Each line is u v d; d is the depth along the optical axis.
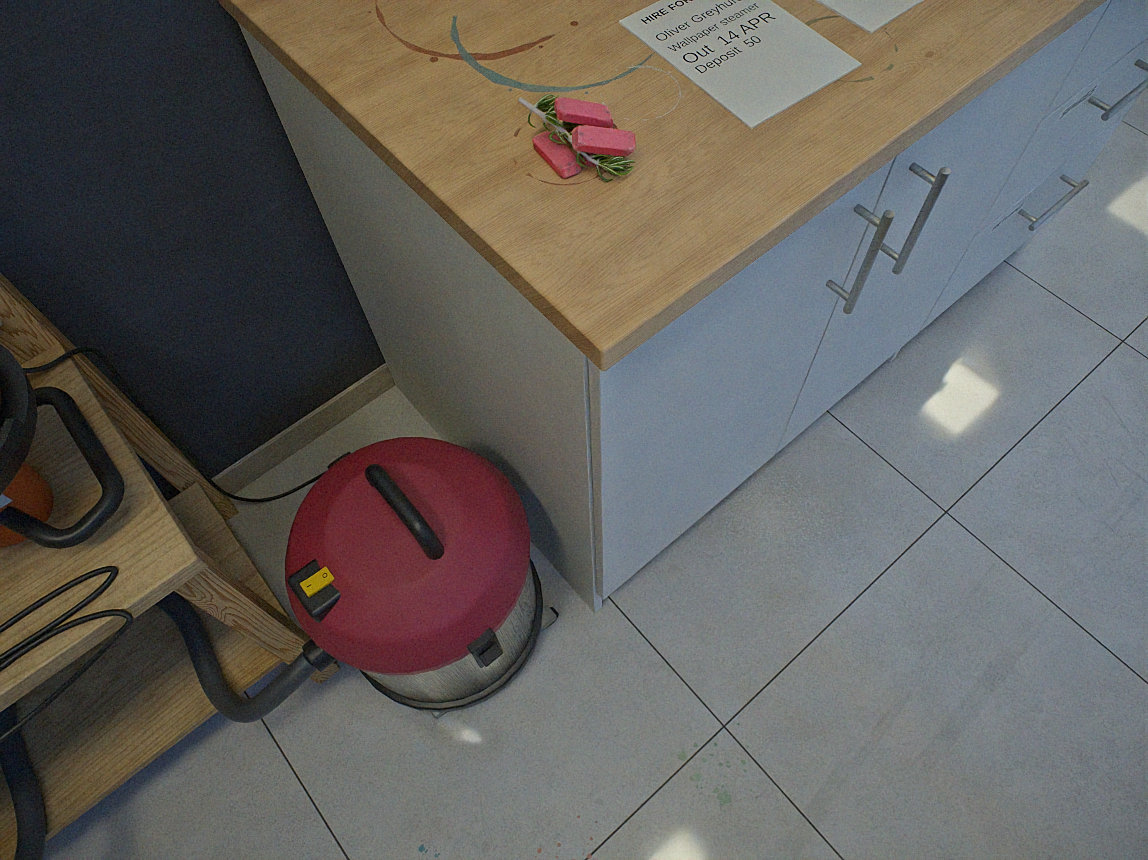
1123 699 1.363
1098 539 1.500
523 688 1.404
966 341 1.723
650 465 1.016
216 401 1.403
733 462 1.296
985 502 1.543
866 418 1.641
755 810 1.299
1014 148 1.141
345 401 1.639
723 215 0.725
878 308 1.244
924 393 1.665
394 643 1.015
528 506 1.352
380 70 0.837
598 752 1.349
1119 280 1.788
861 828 1.281
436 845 1.290
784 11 0.858
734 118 0.785
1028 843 1.264
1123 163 1.959
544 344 0.793
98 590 0.869
